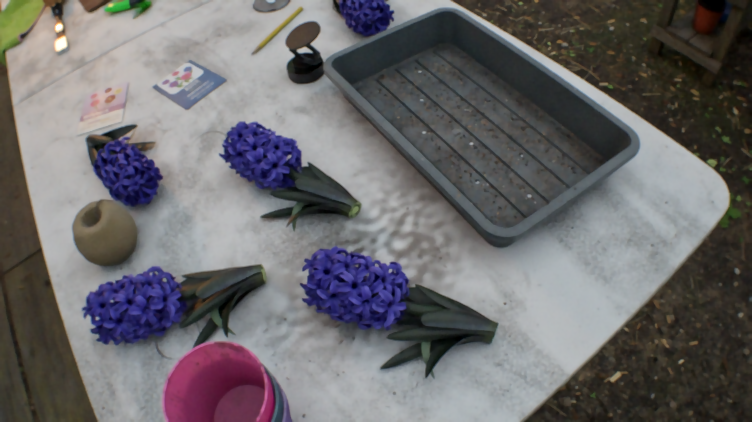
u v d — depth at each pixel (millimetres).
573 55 1885
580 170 590
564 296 495
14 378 1237
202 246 569
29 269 1470
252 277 515
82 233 511
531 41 1953
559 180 583
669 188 565
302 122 681
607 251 521
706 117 1640
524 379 448
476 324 454
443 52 745
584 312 482
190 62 795
